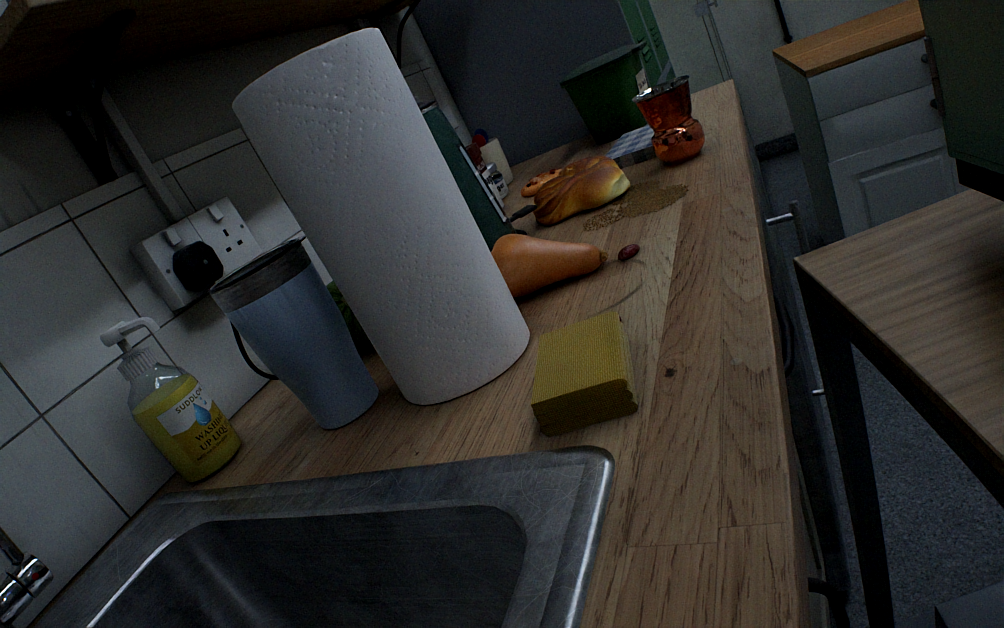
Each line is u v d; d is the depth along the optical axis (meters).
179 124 0.721
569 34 1.233
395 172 0.404
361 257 0.420
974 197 0.523
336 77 0.376
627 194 0.755
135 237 0.632
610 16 1.187
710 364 0.358
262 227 0.798
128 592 0.441
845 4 2.798
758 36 3.030
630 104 1.058
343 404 0.514
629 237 0.614
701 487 0.276
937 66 0.412
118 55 0.596
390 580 0.420
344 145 0.388
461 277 0.441
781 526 0.236
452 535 0.367
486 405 0.440
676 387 0.353
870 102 1.457
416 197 0.415
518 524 0.313
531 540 0.294
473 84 1.362
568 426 0.362
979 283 0.419
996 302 0.393
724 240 0.502
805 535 0.814
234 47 0.828
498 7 1.249
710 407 0.323
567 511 0.300
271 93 0.372
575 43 1.239
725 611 0.215
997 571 0.919
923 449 1.227
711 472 0.281
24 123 0.548
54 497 0.501
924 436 1.255
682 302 0.441
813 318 0.593
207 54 0.781
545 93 1.319
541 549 0.285
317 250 0.444
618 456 0.323
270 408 0.660
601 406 0.351
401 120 0.407
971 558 0.968
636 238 0.602
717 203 0.585
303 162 0.392
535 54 1.279
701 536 0.251
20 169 0.538
